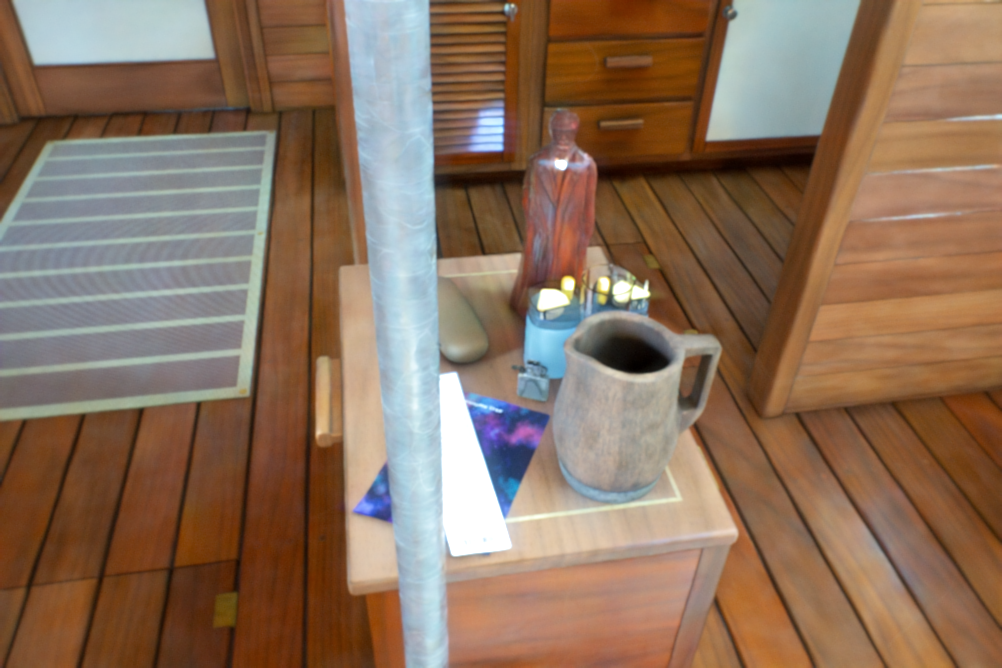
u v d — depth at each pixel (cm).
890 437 159.6
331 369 100.6
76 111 260.8
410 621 67.8
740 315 189.2
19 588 128.2
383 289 46.3
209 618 125.1
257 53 255.8
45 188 225.0
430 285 47.0
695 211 226.0
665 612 92.1
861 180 129.4
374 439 91.0
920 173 132.0
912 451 156.8
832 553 137.7
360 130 40.8
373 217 43.6
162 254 201.4
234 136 253.3
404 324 47.6
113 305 184.8
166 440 153.5
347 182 116.7
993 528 143.0
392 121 39.7
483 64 207.0
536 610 87.1
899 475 151.9
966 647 124.9
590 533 81.8
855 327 151.9
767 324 155.7
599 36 209.0
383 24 36.7
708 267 204.4
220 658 120.1
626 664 98.1
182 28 251.7
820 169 132.9
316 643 122.4
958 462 154.9
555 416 83.2
